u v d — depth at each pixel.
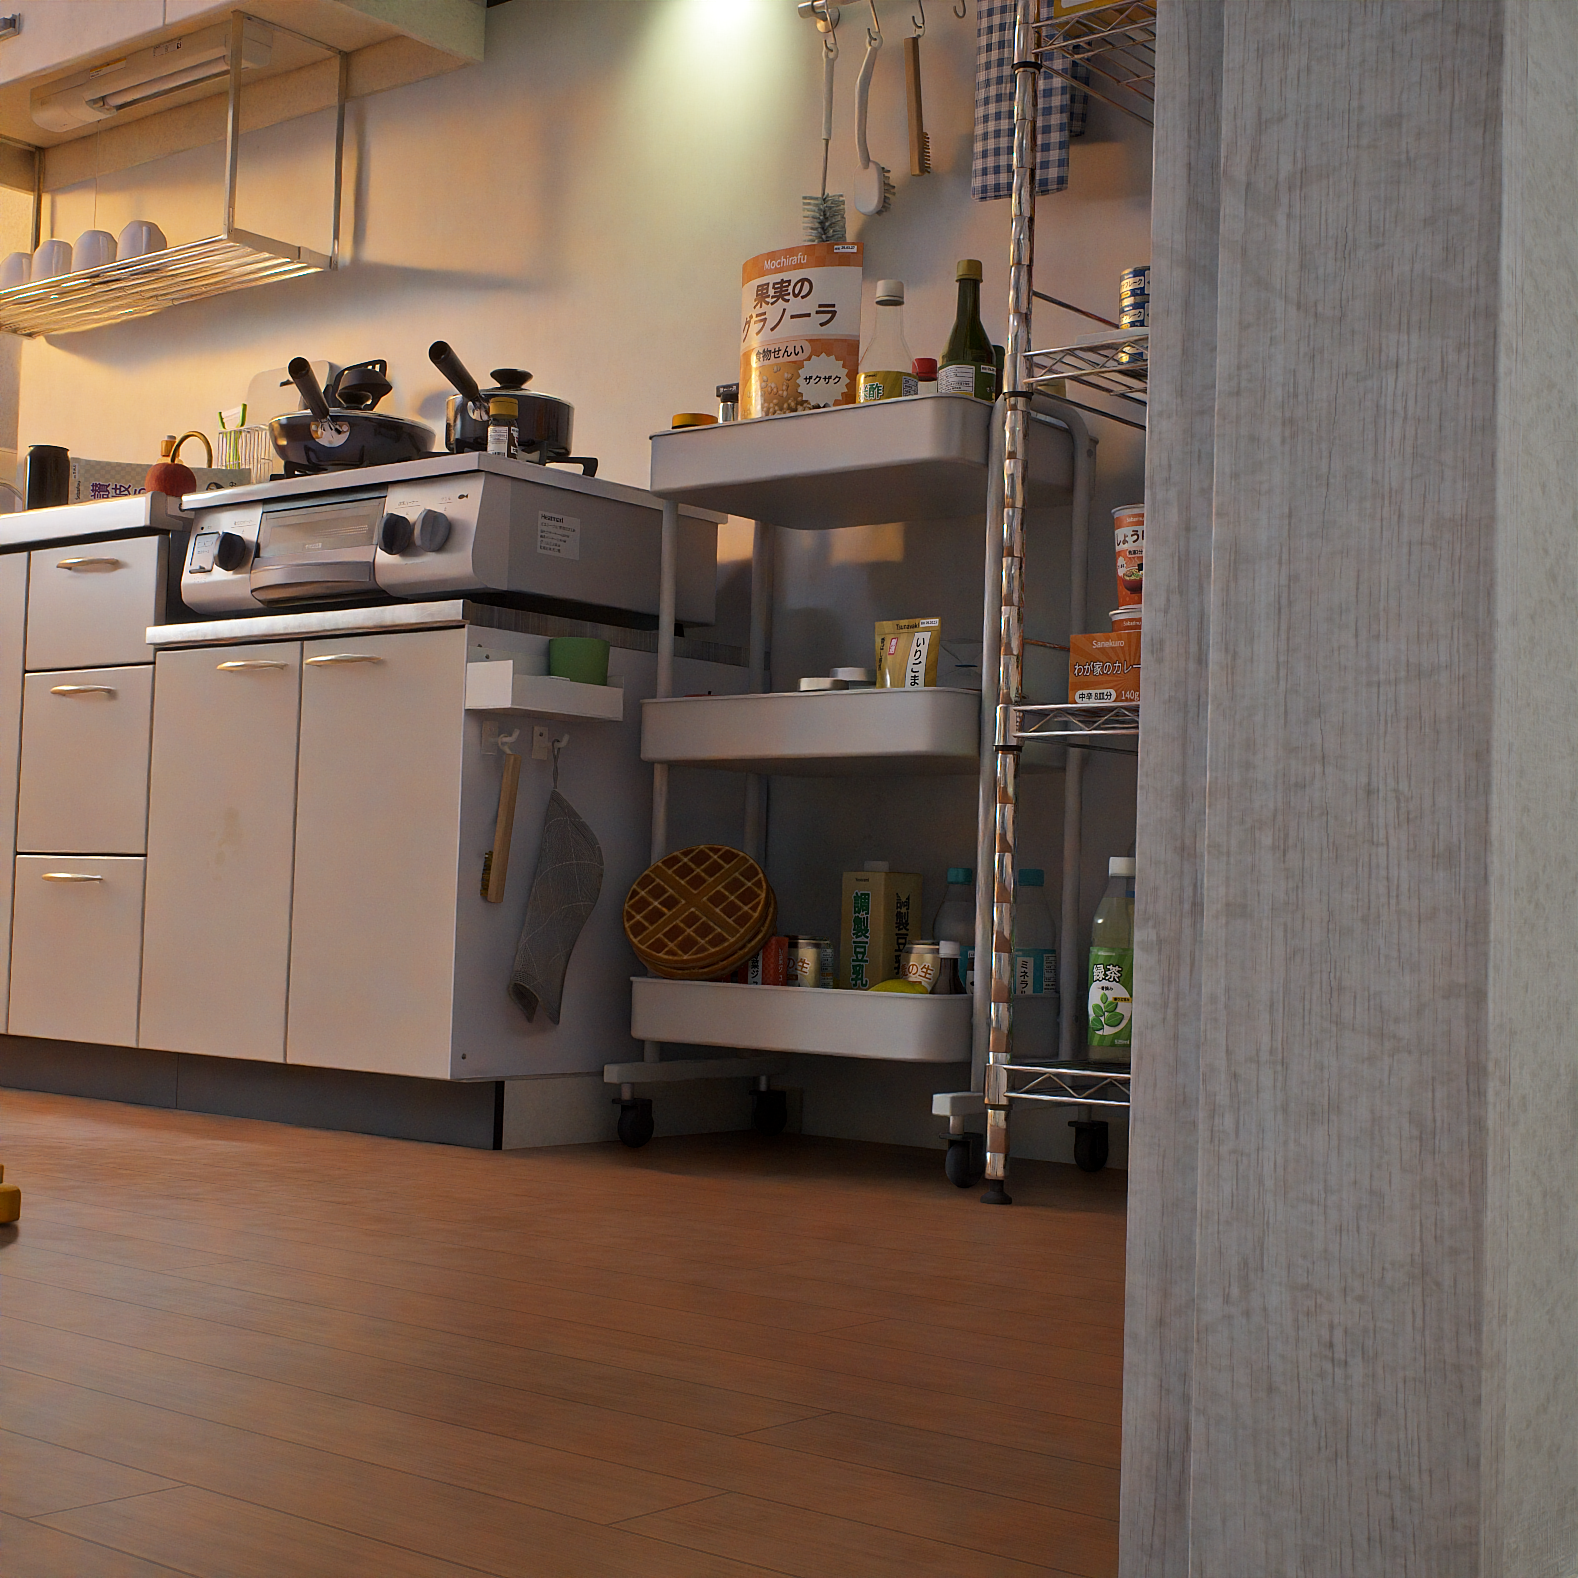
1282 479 0.832
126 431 4.025
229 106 3.514
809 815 3.018
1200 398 0.880
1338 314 0.822
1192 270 0.885
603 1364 1.458
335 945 2.777
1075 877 2.622
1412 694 0.796
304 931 2.815
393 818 2.724
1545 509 0.824
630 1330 1.577
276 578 2.844
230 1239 1.932
